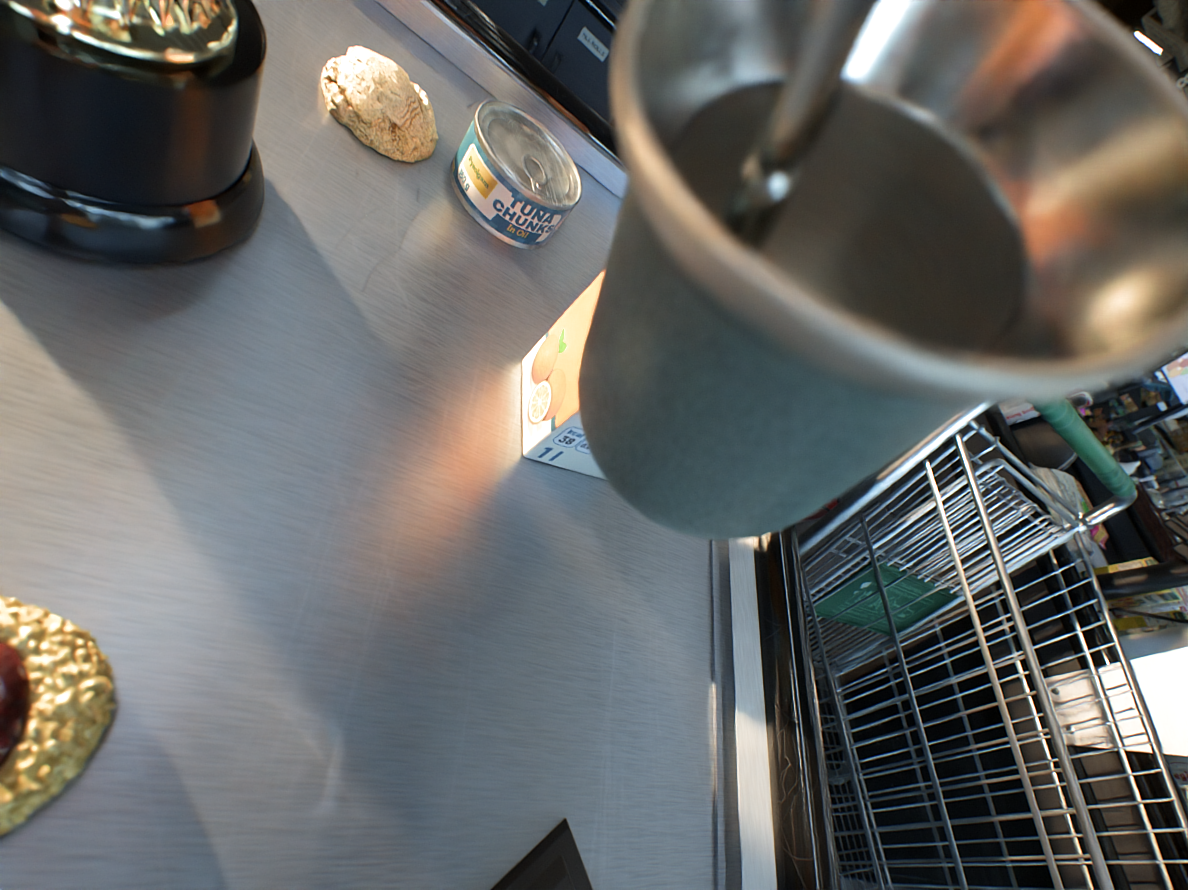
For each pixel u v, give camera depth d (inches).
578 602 10.45
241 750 6.38
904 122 3.77
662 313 3.07
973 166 3.60
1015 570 38.01
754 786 11.08
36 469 6.26
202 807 5.97
